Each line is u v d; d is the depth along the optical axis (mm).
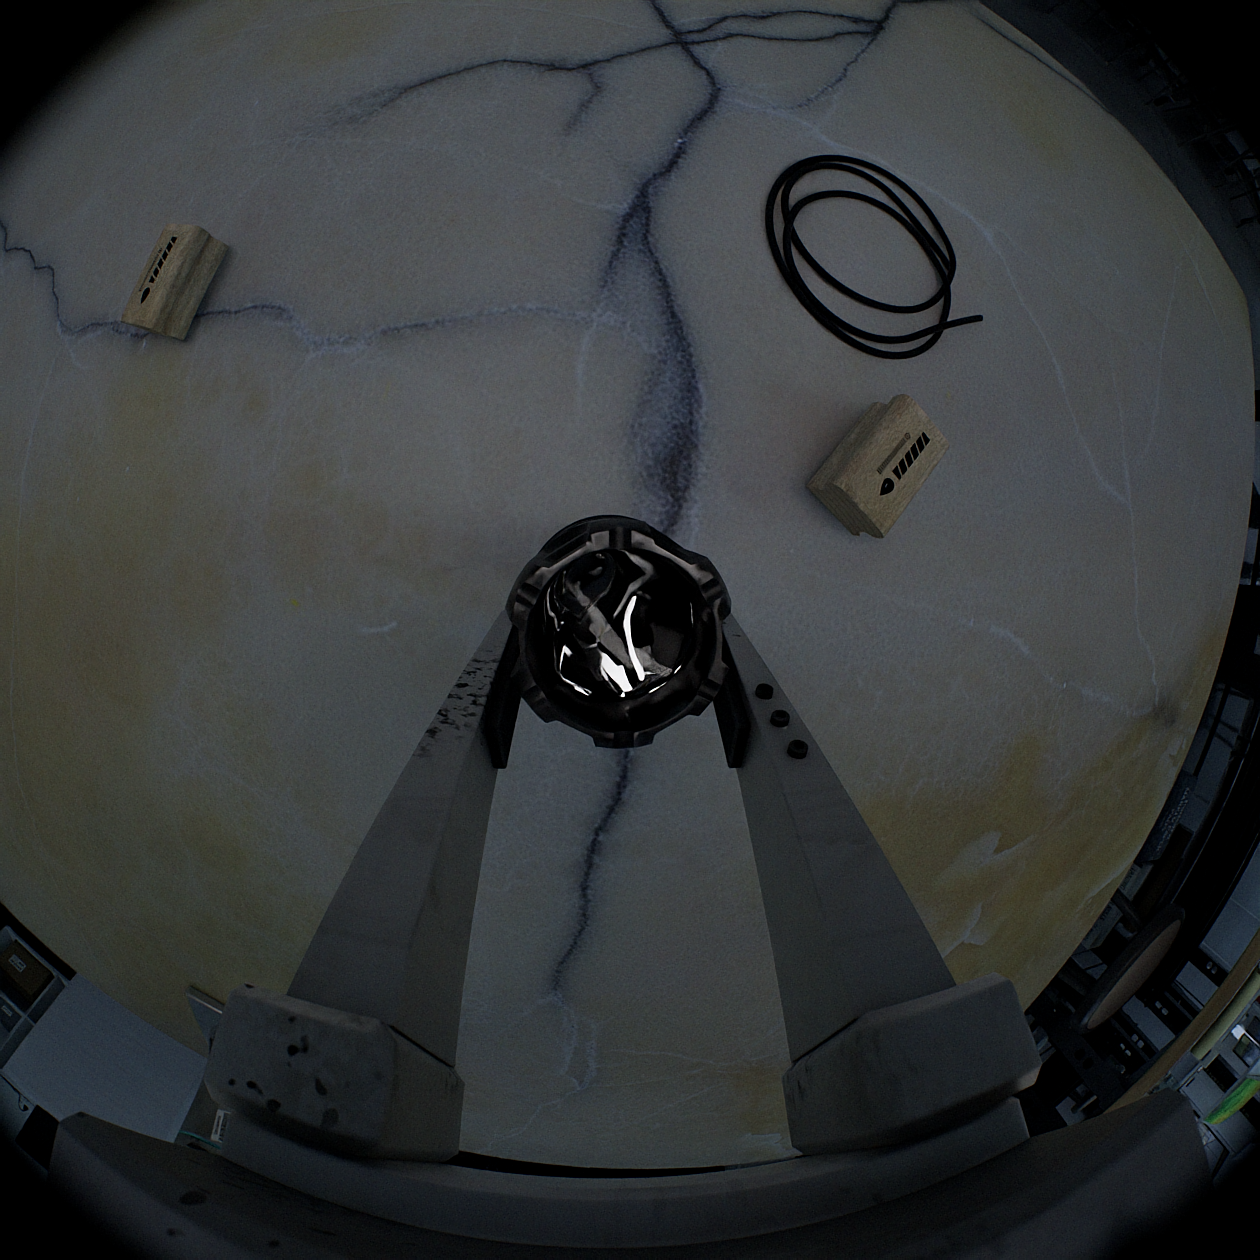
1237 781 742
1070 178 173
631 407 203
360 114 144
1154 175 162
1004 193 180
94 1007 544
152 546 190
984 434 218
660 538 88
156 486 183
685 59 152
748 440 210
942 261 192
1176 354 212
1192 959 928
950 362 207
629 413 203
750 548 222
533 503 209
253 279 164
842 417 211
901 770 259
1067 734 273
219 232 151
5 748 197
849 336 198
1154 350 211
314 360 182
